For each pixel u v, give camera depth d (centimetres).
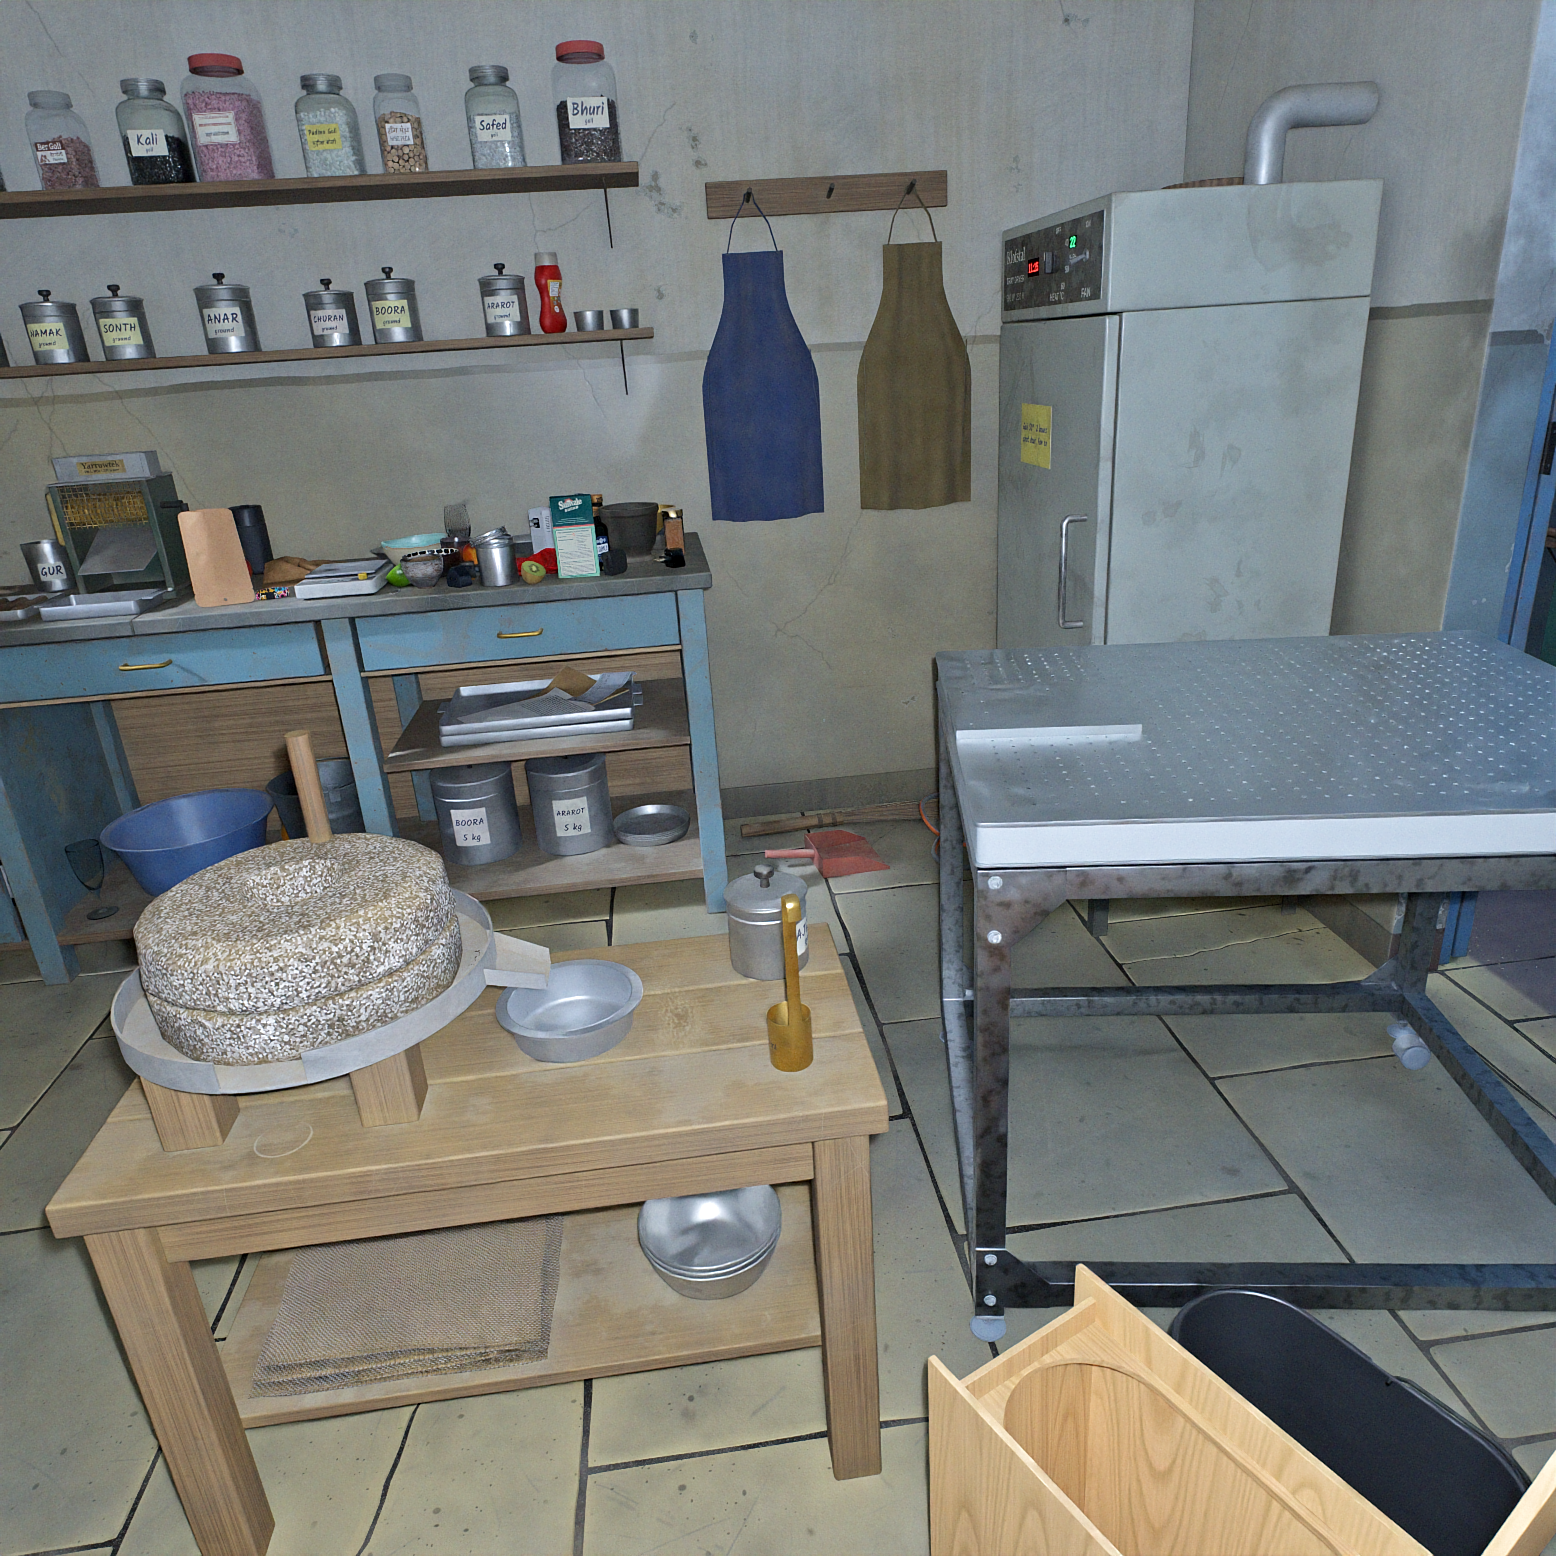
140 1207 110.0
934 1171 187.3
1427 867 123.7
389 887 118.3
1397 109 204.5
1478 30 183.7
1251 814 122.6
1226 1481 101.8
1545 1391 142.7
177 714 299.2
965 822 138.1
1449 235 194.7
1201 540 225.0
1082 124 277.4
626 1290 143.9
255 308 270.3
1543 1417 139.4
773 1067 123.1
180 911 115.9
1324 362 215.1
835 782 333.2
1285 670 171.8
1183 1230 171.8
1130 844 124.8
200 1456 123.4
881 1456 136.9
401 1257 145.7
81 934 260.5
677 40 260.8
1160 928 258.2
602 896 290.6
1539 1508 55.0
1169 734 148.1
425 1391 131.7
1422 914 201.6
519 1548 131.8
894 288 280.3
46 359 255.7
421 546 262.8
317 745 306.8
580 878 272.3
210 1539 128.0
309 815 129.6
